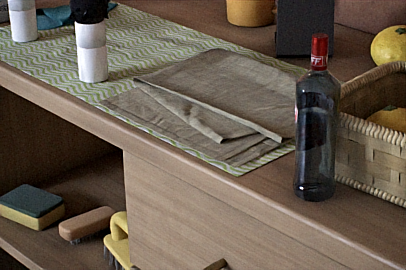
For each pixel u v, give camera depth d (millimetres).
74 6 1023
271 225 817
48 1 1375
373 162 799
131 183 1004
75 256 1338
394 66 910
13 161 1499
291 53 1123
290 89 1014
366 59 1126
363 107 898
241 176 852
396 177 787
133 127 956
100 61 1057
